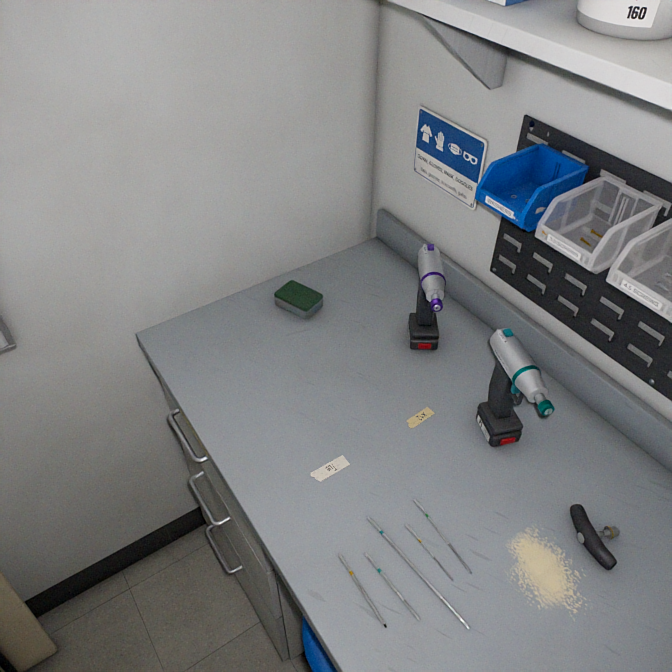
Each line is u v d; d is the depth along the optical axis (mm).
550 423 1092
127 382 1409
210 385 1162
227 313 1315
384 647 815
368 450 1050
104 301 1243
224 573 1826
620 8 623
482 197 962
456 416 1104
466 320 1295
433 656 807
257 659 1650
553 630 831
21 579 1607
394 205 1434
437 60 1125
